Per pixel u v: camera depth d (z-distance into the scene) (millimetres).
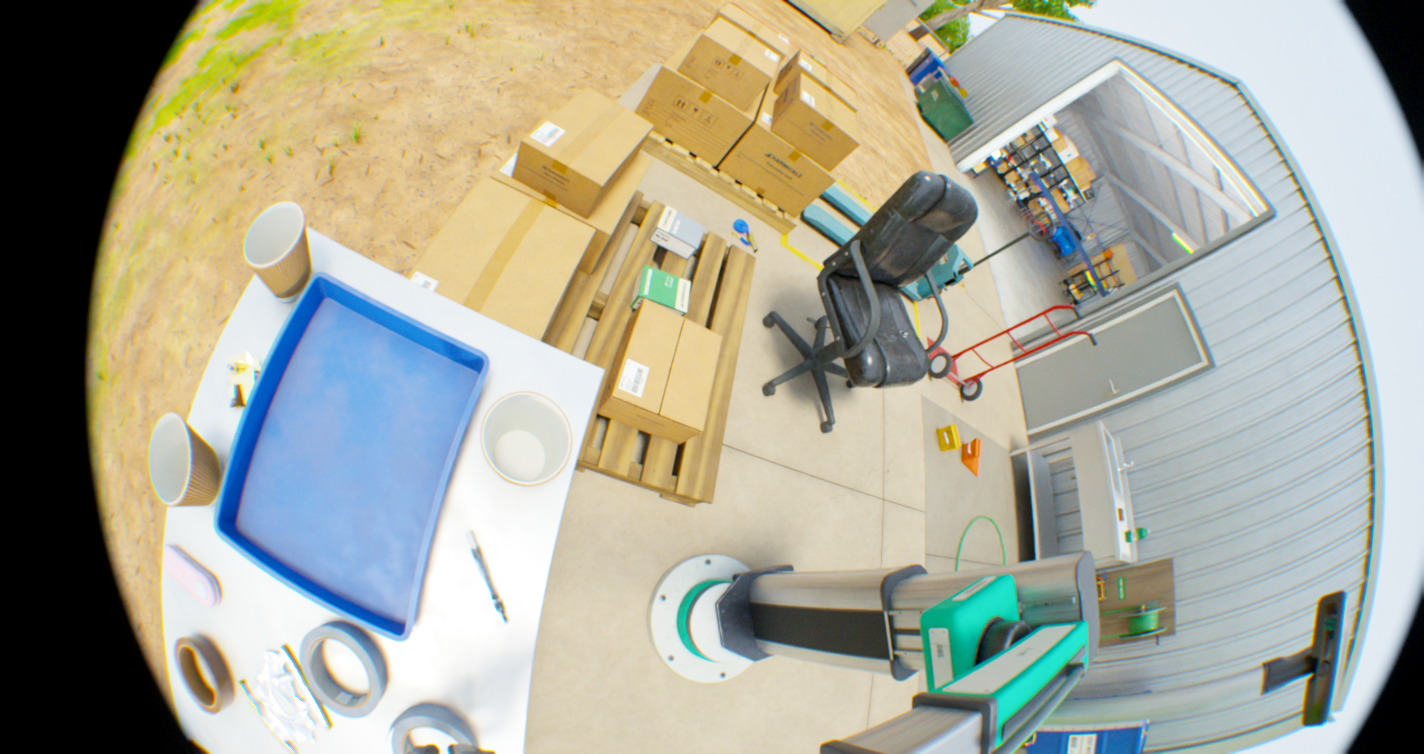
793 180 2143
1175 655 1743
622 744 995
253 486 216
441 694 296
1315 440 1249
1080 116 8007
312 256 336
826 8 5044
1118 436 3035
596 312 1476
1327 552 841
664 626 1229
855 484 2068
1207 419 2283
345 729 181
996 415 3474
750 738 1248
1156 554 2318
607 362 1349
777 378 1879
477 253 889
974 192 6448
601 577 1216
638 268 1552
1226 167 2381
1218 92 2245
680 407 1267
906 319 1870
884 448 2307
